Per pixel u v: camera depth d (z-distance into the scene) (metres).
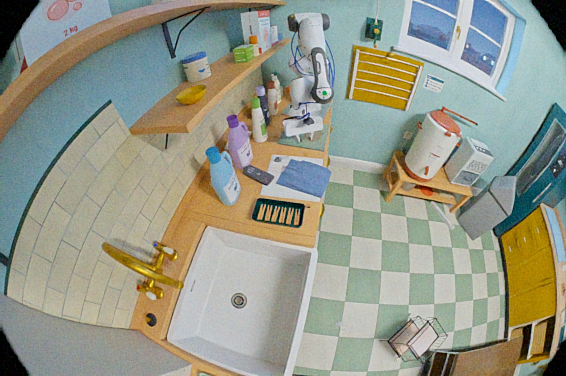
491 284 1.087
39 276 0.141
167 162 0.655
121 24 0.139
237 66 0.656
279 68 1.330
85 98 0.255
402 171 1.542
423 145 1.216
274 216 0.765
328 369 0.986
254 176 0.873
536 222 0.707
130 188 0.492
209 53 0.711
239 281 0.856
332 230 1.679
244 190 0.861
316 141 1.036
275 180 0.886
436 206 1.701
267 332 0.709
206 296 0.794
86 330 0.228
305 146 1.012
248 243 0.814
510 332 0.562
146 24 0.265
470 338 0.836
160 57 0.458
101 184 0.375
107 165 0.387
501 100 0.767
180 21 0.452
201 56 0.526
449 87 0.990
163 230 0.682
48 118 0.161
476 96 0.907
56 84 0.147
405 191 1.712
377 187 1.936
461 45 0.723
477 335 0.821
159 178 0.626
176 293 0.605
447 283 1.245
